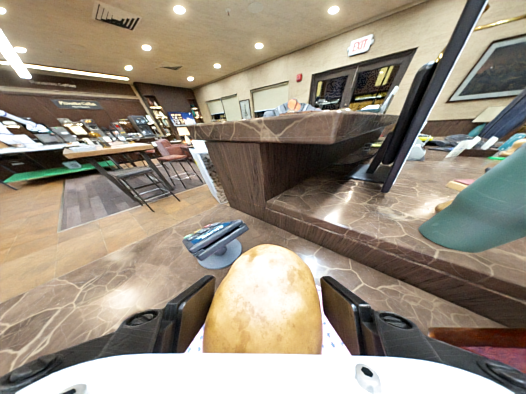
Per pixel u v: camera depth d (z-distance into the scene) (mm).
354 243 242
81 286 250
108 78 3876
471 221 155
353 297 63
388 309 197
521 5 1562
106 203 2062
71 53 2610
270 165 269
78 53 2623
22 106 3311
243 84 4017
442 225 180
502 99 1969
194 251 151
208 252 159
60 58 2754
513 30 1661
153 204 1956
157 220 1599
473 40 1827
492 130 1191
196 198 2055
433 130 2514
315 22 2172
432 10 1855
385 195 319
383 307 199
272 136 192
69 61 2883
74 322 202
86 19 1866
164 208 1838
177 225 396
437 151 679
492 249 179
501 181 129
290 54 2986
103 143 1600
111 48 2529
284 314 69
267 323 65
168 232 371
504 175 128
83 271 278
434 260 178
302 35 2475
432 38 1977
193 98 5467
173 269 271
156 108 5009
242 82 3996
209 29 2190
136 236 1371
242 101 4382
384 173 425
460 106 2199
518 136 576
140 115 4798
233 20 2034
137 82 4257
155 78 4076
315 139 161
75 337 187
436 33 1938
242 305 71
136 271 271
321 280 91
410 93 216
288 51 2953
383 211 264
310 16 2043
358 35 2324
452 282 182
